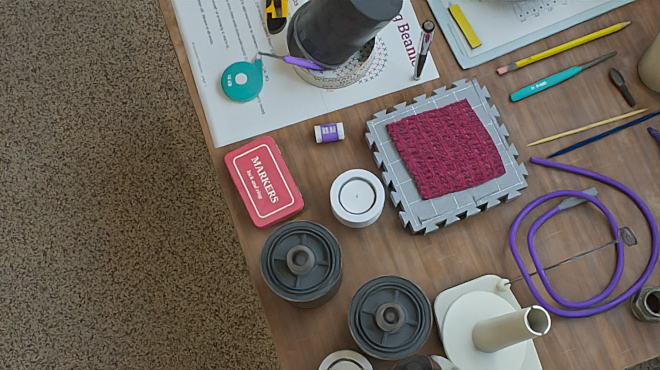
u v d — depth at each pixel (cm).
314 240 69.5
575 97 84.6
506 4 87.1
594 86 84.9
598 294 79.3
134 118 141.2
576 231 81.0
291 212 80.2
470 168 80.5
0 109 142.8
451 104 82.3
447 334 71.3
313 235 69.2
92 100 142.3
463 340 71.5
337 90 85.6
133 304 132.8
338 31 77.5
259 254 81.3
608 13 87.0
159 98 142.4
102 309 132.6
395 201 80.4
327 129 82.5
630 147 83.1
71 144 140.2
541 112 84.3
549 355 78.0
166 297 133.0
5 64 145.0
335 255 69.0
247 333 131.4
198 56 87.0
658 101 84.2
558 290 79.5
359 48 81.8
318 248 69.3
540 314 65.1
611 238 80.7
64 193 138.5
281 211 80.2
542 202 81.9
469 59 85.6
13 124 141.4
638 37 86.2
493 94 85.0
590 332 78.4
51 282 134.2
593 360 77.7
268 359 129.9
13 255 135.7
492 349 70.2
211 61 86.9
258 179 81.1
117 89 142.5
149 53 144.5
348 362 75.6
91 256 135.0
